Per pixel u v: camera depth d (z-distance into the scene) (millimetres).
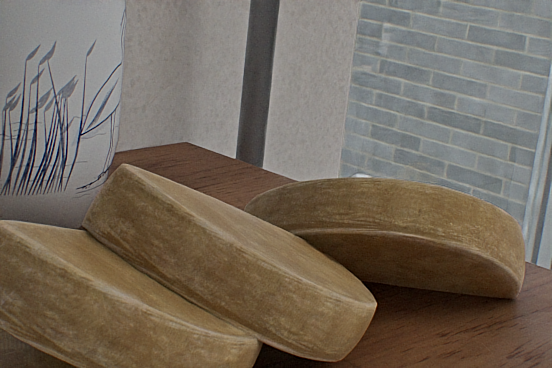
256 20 698
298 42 811
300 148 848
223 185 636
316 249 450
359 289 410
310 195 459
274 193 474
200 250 343
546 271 546
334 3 831
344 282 400
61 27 455
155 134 725
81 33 463
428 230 445
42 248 304
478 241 454
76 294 302
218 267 343
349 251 467
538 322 479
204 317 337
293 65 814
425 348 439
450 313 478
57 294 301
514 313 486
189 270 343
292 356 418
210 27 737
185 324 317
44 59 454
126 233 348
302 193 461
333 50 846
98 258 329
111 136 501
